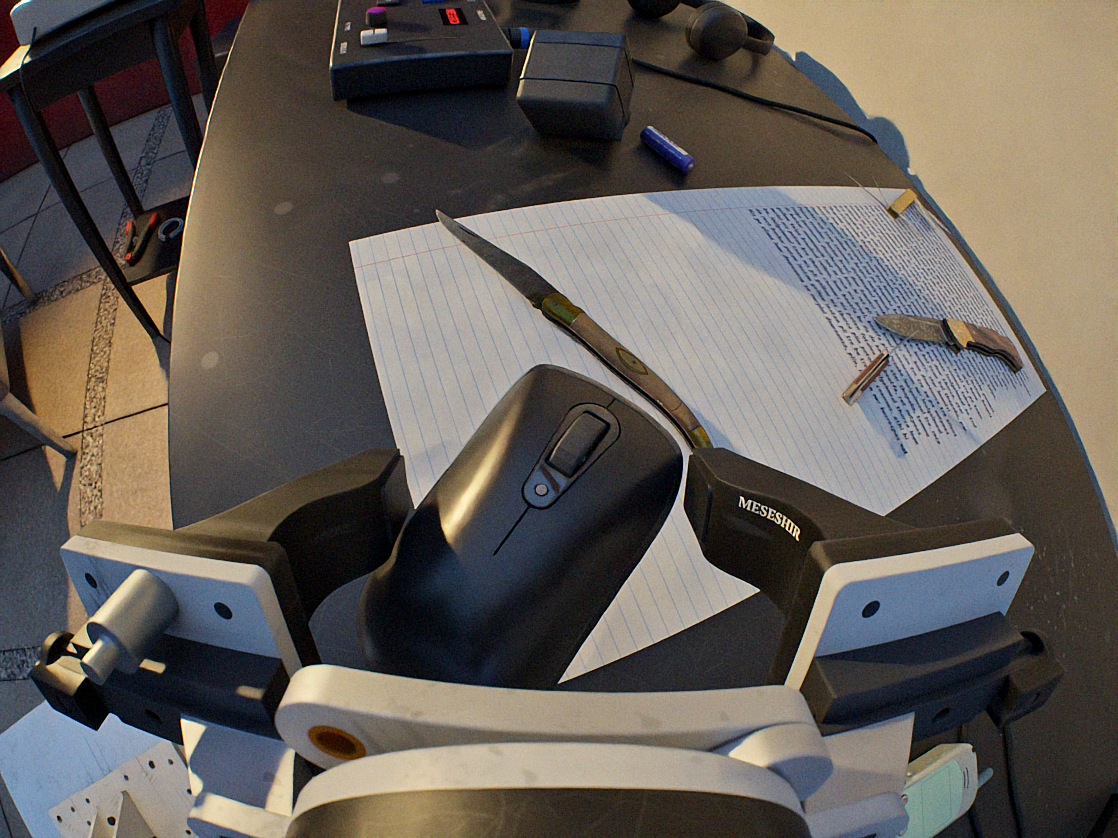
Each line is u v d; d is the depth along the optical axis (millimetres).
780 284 329
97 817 270
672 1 523
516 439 124
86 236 721
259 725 55
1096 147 255
